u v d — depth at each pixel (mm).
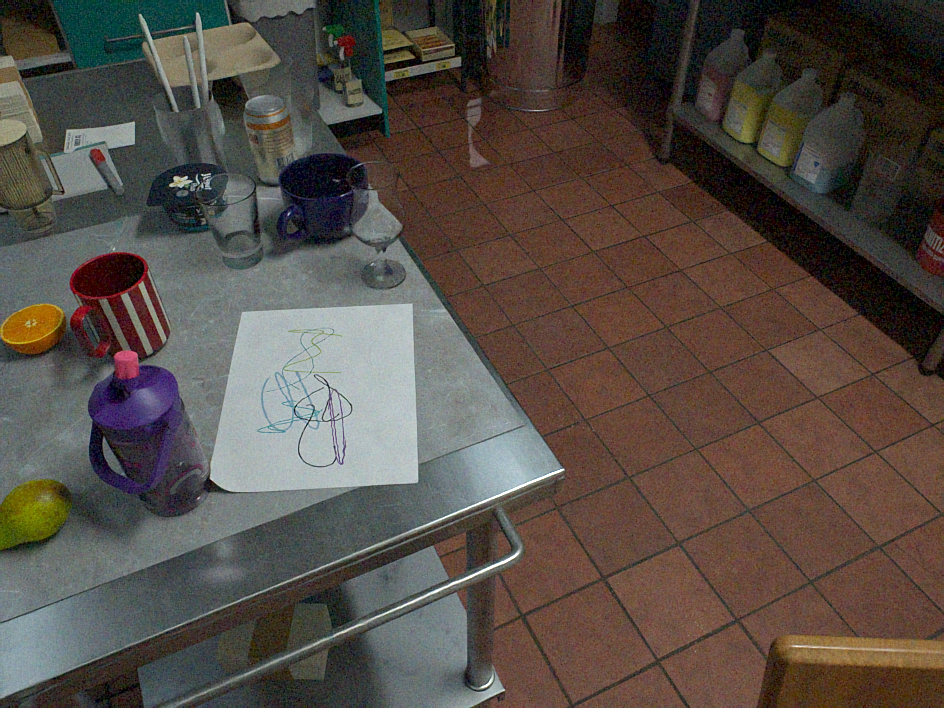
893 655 699
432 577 1393
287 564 705
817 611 1620
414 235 2584
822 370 2130
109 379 653
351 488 764
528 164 2912
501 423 824
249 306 961
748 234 2588
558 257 2497
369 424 822
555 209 2696
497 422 825
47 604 675
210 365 887
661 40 3140
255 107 1090
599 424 1990
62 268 1016
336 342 913
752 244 2548
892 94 2281
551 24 2929
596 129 3105
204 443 804
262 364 887
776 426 1985
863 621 1605
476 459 791
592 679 1518
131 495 757
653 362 2152
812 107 2354
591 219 2652
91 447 683
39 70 2895
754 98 2460
